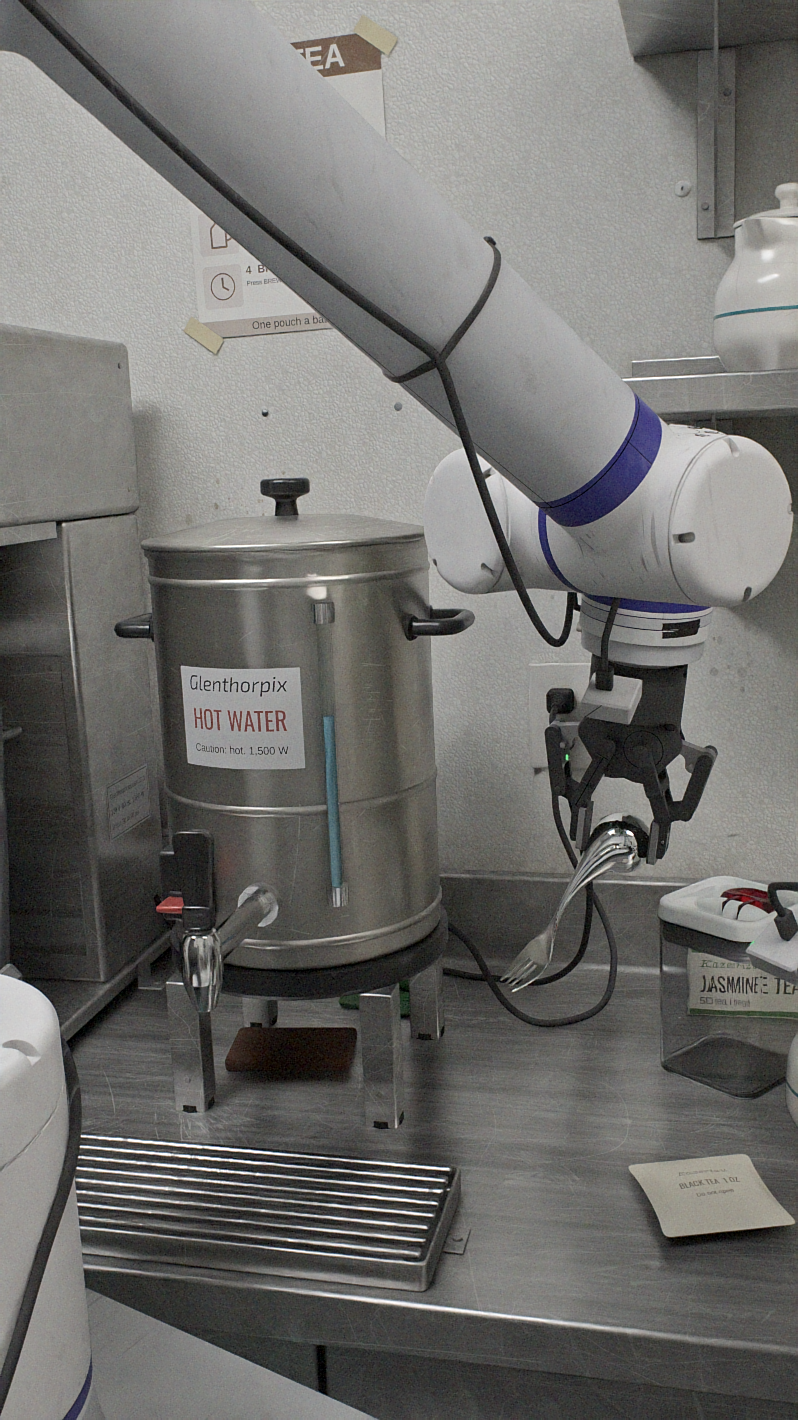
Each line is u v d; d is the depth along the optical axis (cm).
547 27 126.1
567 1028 126.1
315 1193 95.2
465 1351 85.7
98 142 138.7
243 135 59.7
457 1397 89.1
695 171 125.5
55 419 121.8
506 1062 119.6
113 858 135.2
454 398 68.2
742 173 124.6
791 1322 82.8
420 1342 86.4
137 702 140.5
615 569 79.3
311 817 103.7
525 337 68.9
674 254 127.4
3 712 130.3
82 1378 57.4
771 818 135.9
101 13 55.8
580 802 106.4
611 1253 90.6
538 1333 84.2
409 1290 87.3
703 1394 84.7
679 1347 82.0
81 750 129.2
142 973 140.5
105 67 57.3
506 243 130.9
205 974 91.7
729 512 75.2
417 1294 87.1
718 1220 91.7
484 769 142.2
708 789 136.9
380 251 64.1
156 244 139.4
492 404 70.1
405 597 105.4
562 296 130.7
